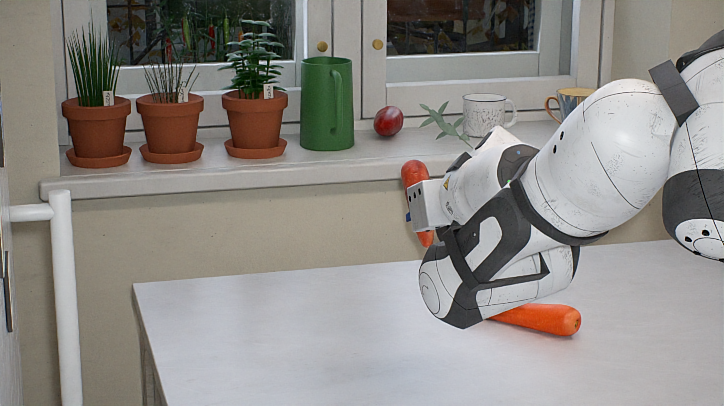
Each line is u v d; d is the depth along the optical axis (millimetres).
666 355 1740
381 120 2542
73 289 1303
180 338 1795
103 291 2360
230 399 1596
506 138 1529
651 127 1096
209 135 2591
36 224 2296
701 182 1024
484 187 1386
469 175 1423
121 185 2281
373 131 2658
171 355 1735
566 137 1152
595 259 2150
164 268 2379
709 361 1720
